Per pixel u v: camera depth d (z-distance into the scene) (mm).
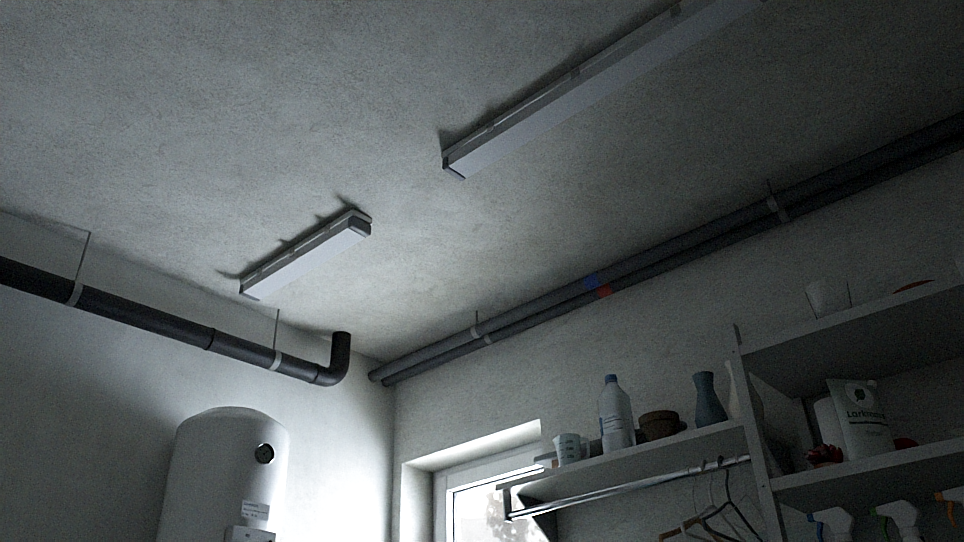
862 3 1679
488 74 1827
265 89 1847
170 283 2577
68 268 2324
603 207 2309
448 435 2899
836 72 1855
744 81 1872
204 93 1853
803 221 2235
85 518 2098
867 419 1610
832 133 2048
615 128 2005
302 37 1713
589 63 1784
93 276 2376
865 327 1666
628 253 2538
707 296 2359
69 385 2198
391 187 2193
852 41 1772
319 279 2622
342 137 2004
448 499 2998
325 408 2889
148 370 2400
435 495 3070
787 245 2241
